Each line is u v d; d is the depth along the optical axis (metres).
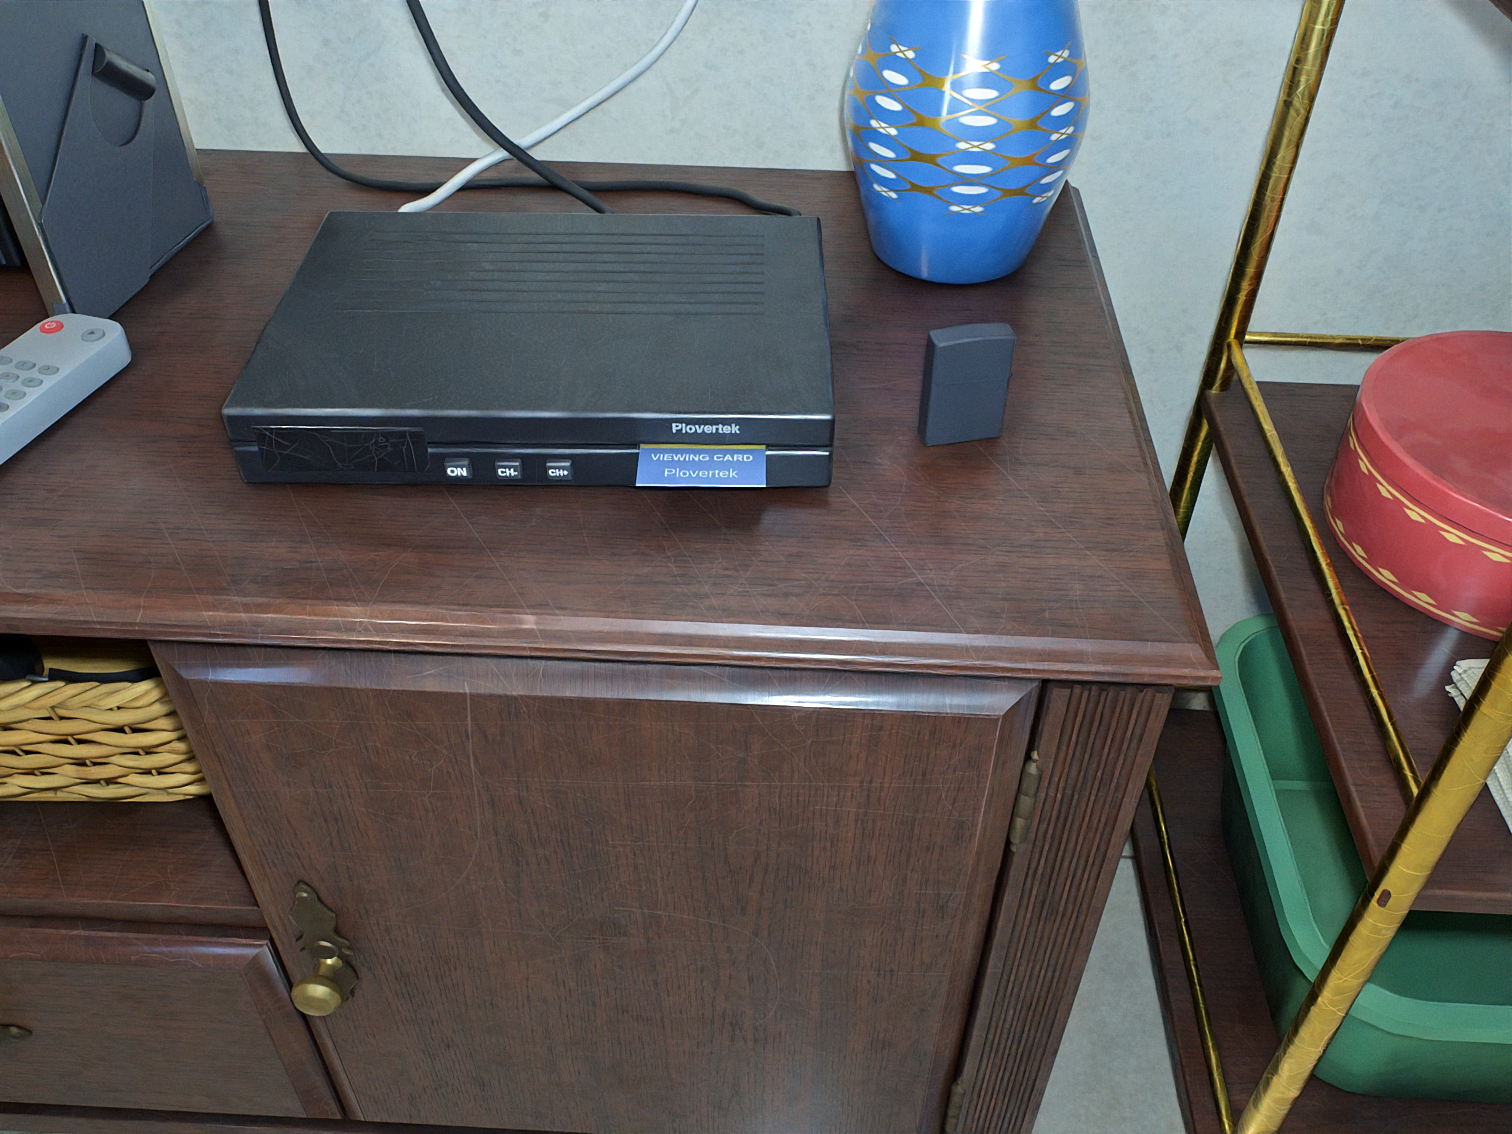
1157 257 0.883
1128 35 0.787
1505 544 0.628
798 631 0.520
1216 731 1.026
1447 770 0.501
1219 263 0.884
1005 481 0.591
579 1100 0.798
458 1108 0.813
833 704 0.552
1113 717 0.547
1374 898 0.558
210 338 0.672
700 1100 0.790
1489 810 0.581
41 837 0.735
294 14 0.803
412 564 0.543
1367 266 0.880
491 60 0.816
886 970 0.685
